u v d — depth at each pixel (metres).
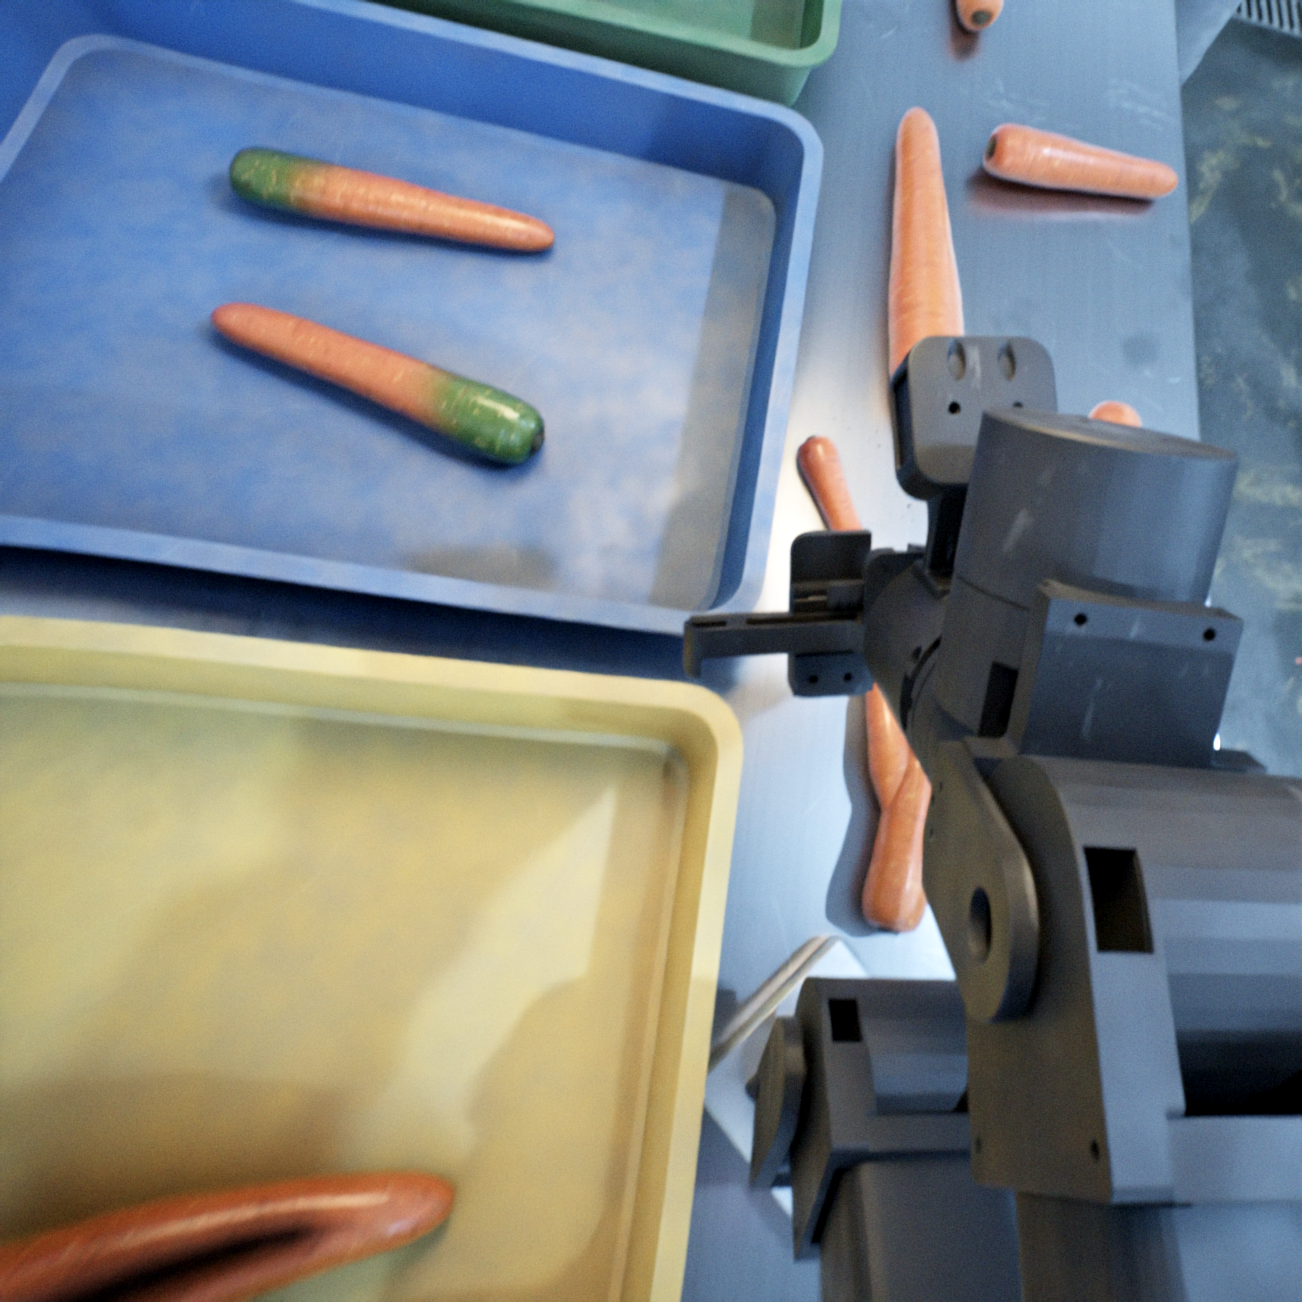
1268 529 1.678
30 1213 0.367
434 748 0.442
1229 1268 0.142
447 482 0.486
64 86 0.511
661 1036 0.412
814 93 0.640
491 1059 0.406
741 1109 0.411
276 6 0.503
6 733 0.407
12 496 0.437
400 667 0.400
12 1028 0.379
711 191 0.588
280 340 0.468
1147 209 0.677
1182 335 0.644
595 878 0.440
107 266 0.483
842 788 0.485
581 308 0.538
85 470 0.447
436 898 0.422
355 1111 0.389
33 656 0.382
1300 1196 0.145
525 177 0.559
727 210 0.586
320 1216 0.361
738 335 0.557
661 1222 0.355
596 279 0.547
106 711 0.416
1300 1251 0.146
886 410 0.568
